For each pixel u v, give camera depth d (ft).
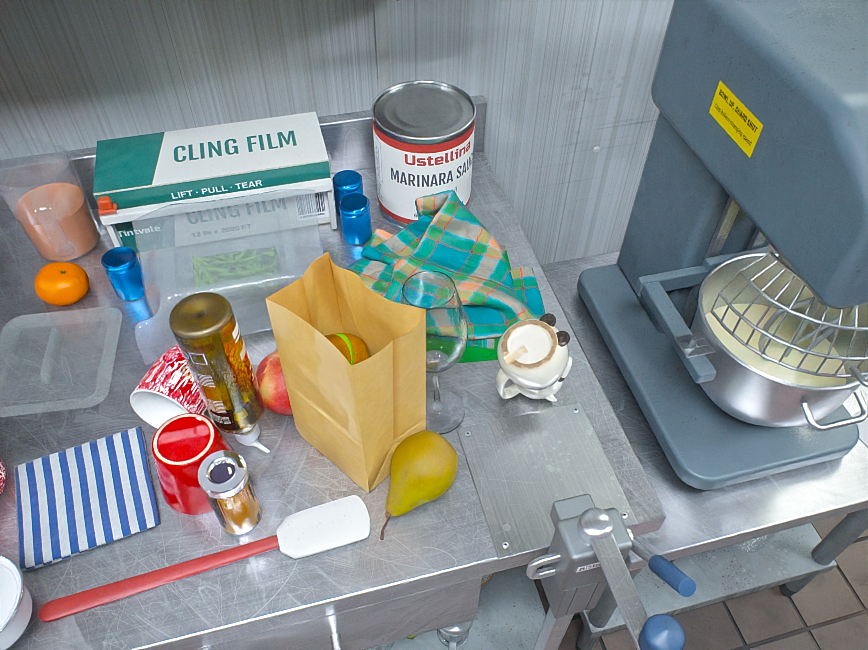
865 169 2.564
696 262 4.025
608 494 2.809
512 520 2.733
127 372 3.185
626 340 4.459
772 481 4.026
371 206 3.938
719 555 5.103
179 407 3.053
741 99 3.110
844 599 5.566
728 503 3.935
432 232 3.659
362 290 2.506
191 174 3.428
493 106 4.227
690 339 3.609
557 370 2.852
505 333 2.919
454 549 2.673
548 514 2.751
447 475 2.664
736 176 3.244
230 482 2.453
